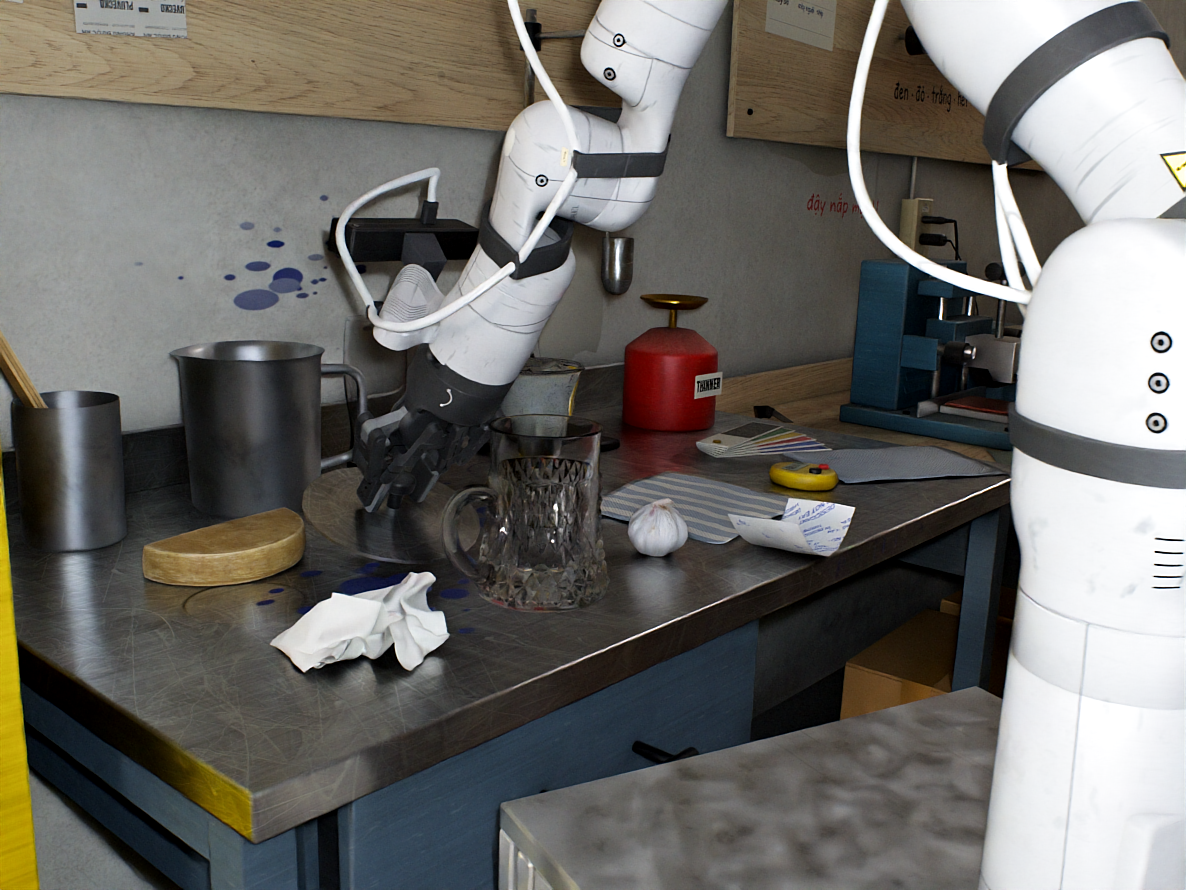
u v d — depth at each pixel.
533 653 0.776
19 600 0.830
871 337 1.838
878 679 1.843
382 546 0.906
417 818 0.694
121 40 1.050
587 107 0.782
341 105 1.245
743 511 1.127
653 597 0.892
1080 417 0.450
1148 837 0.454
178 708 0.674
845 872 0.582
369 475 0.889
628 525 1.079
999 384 1.803
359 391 1.135
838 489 1.240
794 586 0.972
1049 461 0.464
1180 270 0.415
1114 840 0.465
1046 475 0.470
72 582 0.871
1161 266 0.418
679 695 0.889
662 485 1.213
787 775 0.679
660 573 0.948
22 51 0.986
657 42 0.694
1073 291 0.448
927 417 1.789
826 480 1.226
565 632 0.815
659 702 0.870
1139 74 0.490
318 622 0.750
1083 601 0.457
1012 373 1.772
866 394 1.858
